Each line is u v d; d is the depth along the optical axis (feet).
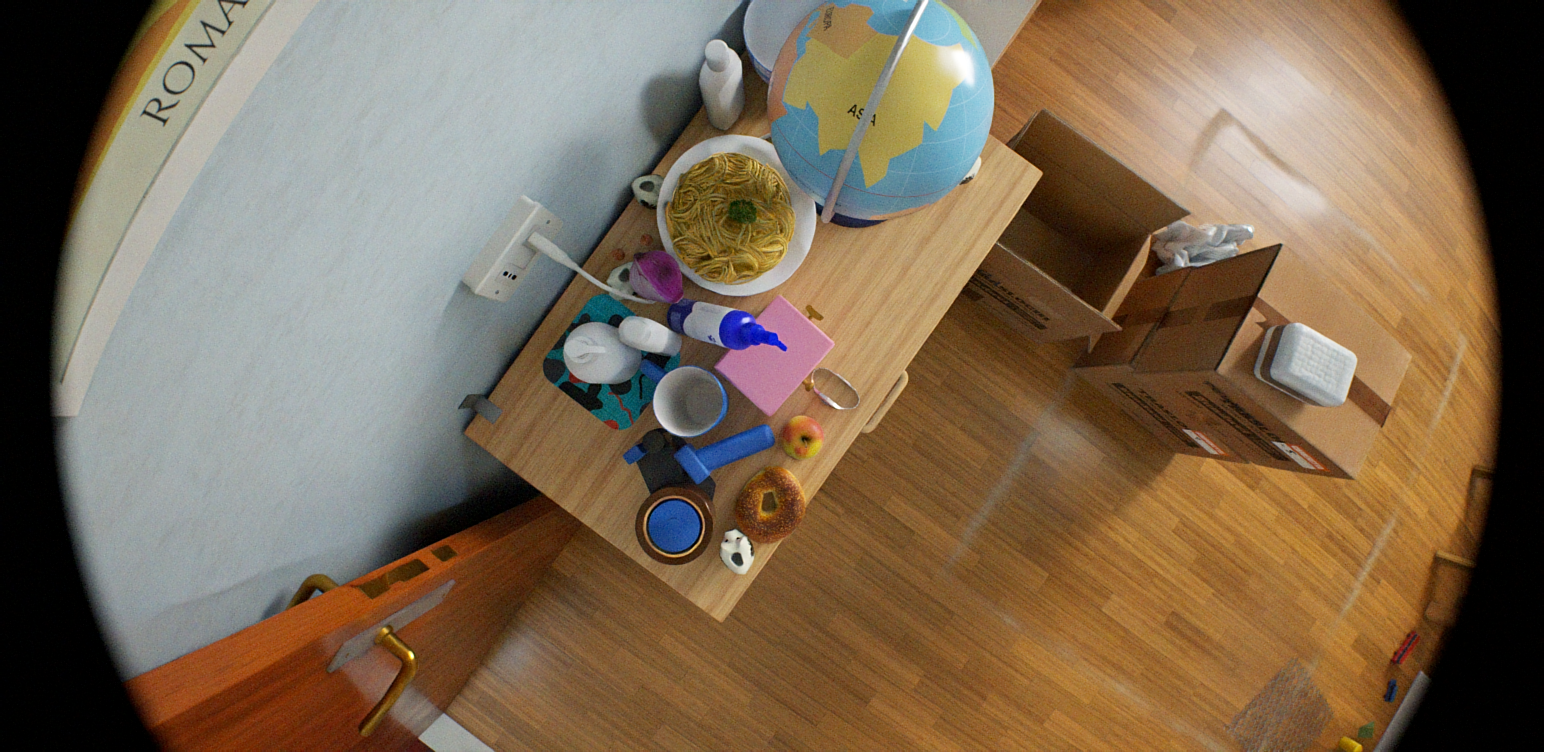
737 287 2.850
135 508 1.309
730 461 2.768
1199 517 5.559
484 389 2.910
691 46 2.530
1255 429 3.986
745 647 5.528
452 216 1.863
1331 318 3.637
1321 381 3.329
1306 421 3.618
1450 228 5.639
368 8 1.143
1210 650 5.524
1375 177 5.650
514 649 5.526
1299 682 5.505
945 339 5.602
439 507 3.335
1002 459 5.574
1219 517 5.559
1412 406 5.587
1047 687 5.517
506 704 5.511
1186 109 5.663
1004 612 5.537
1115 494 5.565
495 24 1.495
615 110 2.334
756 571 2.878
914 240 2.920
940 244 2.919
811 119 2.003
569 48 1.833
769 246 2.807
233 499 1.679
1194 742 5.499
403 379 2.195
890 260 2.917
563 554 5.550
